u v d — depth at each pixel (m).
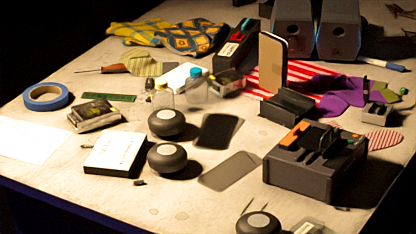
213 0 2.482
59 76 2.110
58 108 1.973
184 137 1.857
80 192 1.693
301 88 2.023
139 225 1.599
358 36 2.062
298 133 1.691
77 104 1.990
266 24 2.334
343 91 1.980
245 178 1.721
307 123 1.722
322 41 2.088
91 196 1.681
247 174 1.733
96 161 1.744
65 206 1.687
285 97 1.936
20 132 1.890
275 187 1.692
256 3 2.456
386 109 1.878
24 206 1.950
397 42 2.212
